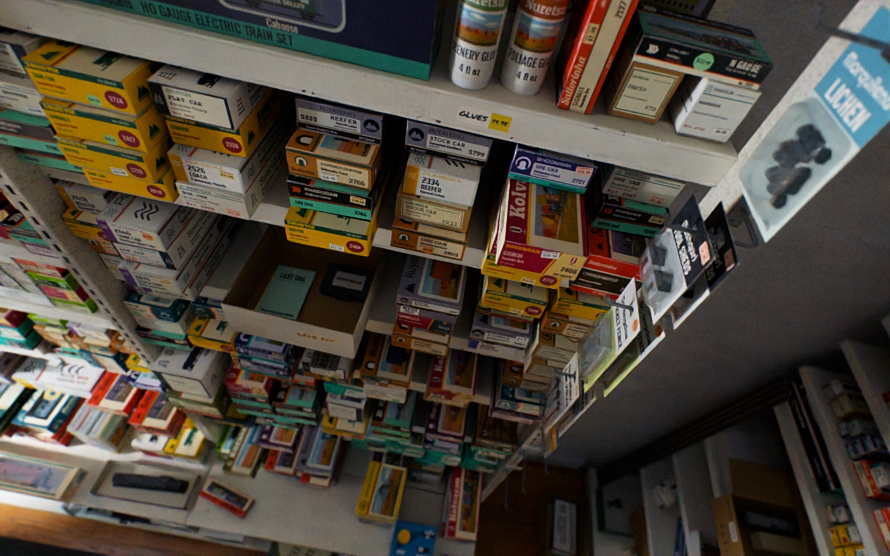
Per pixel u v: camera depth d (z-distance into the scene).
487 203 0.626
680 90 0.436
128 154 0.469
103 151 0.471
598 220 0.523
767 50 0.601
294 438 1.130
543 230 0.445
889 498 0.878
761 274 0.917
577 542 1.749
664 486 1.492
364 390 0.832
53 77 0.425
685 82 0.429
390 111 0.437
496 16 0.372
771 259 0.882
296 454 1.218
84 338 0.958
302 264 0.776
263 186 0.552
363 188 0.487
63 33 0.423
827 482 0.977
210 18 0.400
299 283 0.742
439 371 0.813
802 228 0.815
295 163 0.474
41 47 0.431
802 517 1.112
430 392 0.810
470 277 0.822
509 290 0.604
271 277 0.745
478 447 1.011
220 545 1.567
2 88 0.456
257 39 0.409
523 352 0.750
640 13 0.400
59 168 0.537
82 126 0.456
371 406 1.052
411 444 1.125
